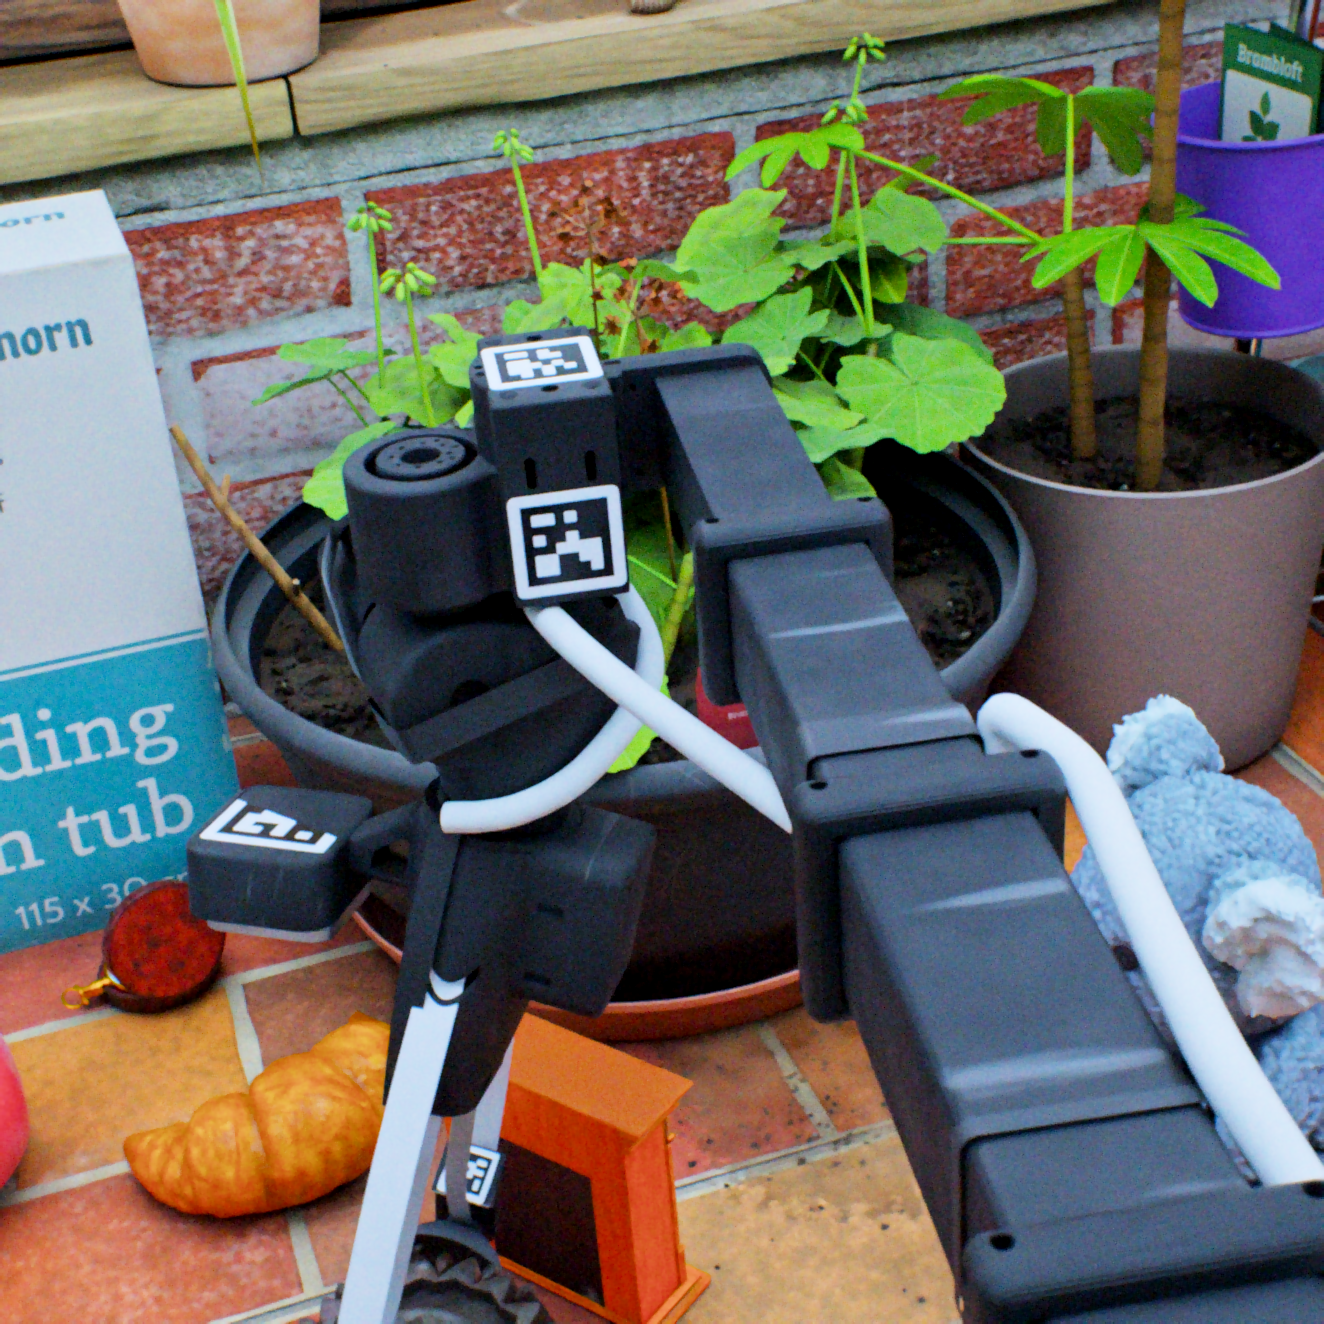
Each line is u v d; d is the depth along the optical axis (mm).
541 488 577
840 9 1200
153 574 1029
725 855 913
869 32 1211
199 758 1080
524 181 1196
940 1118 343
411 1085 649
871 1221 887
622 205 1221
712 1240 884
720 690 522
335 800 691
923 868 389
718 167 1229
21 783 1056
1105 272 1000
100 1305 881
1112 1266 293
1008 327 1339
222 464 1215
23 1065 1017
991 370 1019
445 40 1173
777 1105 949
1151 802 807
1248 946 765
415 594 593
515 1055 830
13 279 947
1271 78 1063
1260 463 1124
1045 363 1201
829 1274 864
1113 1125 328
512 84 1159
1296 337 1411
